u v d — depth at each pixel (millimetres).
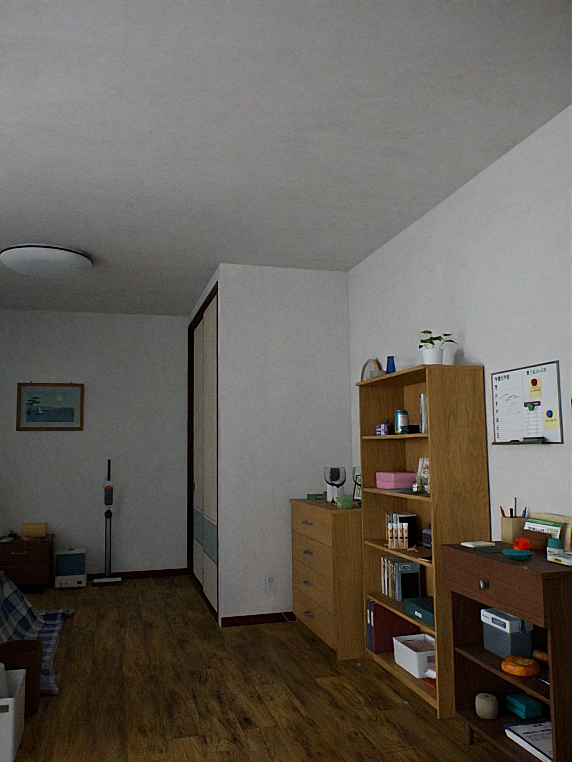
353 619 3406
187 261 4233
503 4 1790
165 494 5753
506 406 2678
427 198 3206
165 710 2741
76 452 5583
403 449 3552
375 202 3252
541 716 2345
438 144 2630
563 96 2271
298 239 3816
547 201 2449
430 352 2945
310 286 4441
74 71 2085
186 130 2488
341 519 3447
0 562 4937
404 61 2056
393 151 2689
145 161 2752
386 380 3255
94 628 4023
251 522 4152
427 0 1772
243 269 4321
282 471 4245
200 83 2167
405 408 3562
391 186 3053
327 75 2130
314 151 2681
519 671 2110
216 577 4336
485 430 2816
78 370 5662
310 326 4410
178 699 2861
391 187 3065
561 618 1922
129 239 3773
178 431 5845
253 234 3716
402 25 1878
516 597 2038
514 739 2156
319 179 2963
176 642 3714
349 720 2617
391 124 2462
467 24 1875
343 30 1898
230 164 2794
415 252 3519
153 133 2508
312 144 2619
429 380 2767
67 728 2568
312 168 2845
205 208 3303
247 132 2511
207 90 2210
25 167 2789
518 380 2601
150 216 3405
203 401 5072
